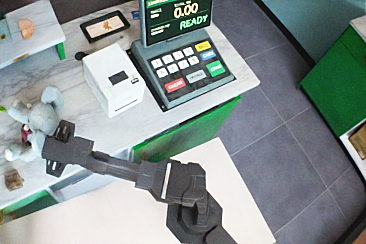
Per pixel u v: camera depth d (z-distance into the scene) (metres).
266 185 1.964
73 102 1.022
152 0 0.918
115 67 0.966
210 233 1.002
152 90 1.098
